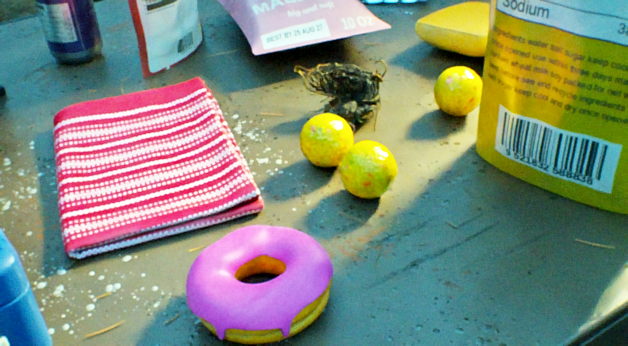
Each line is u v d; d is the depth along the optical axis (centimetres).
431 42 80.9
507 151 59.6
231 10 86.8
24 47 90.4
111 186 60.8
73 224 55.9
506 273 51.1
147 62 80.6
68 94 78.6
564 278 50.4
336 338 46.7
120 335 47.8
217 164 62.5
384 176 56.7
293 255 48.5
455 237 54.7
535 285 49.9
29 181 64.2
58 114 70.5
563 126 54.4
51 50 84.3
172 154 65.1
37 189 63.0
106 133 68.3
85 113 70.2
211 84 79.0
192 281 47.0
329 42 87.1
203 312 45.4
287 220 57.5
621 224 55.1
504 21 55.0
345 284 50.9
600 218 55.8
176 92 73.6
